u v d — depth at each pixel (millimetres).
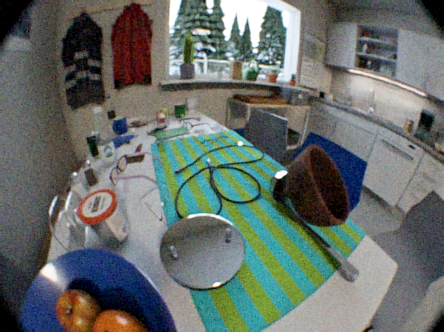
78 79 739
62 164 822
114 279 180
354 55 1328
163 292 208
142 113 1233
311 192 260
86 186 411
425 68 556
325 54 1720
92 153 538
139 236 297
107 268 177
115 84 911
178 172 490
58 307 85
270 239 311
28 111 408
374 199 1471
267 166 558
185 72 1094
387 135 1155
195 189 439
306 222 312
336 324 147
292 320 171
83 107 935
